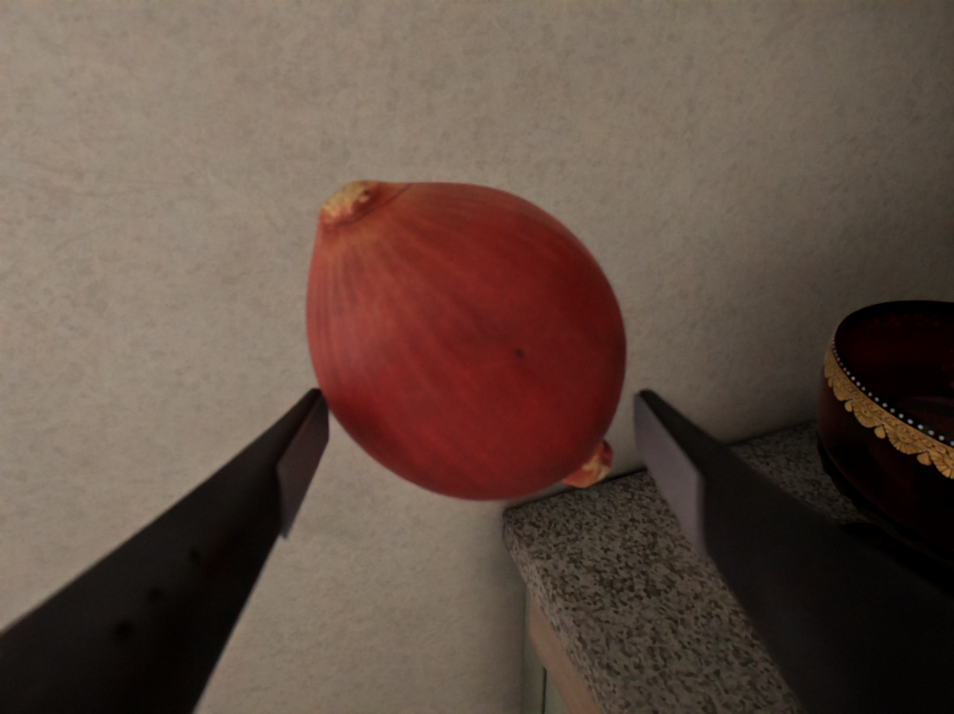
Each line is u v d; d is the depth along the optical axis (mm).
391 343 126
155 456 345
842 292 436
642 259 382
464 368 121
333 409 144
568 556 387
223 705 426
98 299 306
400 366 125
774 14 345
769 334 433
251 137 297
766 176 384
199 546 94
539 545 396
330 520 392
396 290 128
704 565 375
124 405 330
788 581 81
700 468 110
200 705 420
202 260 313
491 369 121
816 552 84
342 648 436
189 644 81
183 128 288
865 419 290
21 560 347
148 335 319
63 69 267
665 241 382
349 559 408
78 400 322
